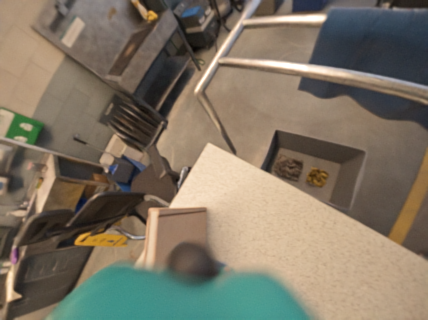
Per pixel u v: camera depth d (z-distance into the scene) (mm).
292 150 1079
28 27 930
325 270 243
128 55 1317
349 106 953
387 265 199
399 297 176
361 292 206
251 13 261
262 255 306
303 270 261
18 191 1361
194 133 1629
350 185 712
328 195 889
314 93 286
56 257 1513
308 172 986
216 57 261
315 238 267
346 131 928
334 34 174
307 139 866
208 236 379
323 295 233
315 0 1201
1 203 1270
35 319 1623
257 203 343
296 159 1011
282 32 1419
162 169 833
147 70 1375
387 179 746
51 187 1166
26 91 1108
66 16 1059
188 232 298
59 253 1525
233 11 1941
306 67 174
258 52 1504
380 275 200
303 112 1114
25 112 1165
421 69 136
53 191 1192
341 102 987
